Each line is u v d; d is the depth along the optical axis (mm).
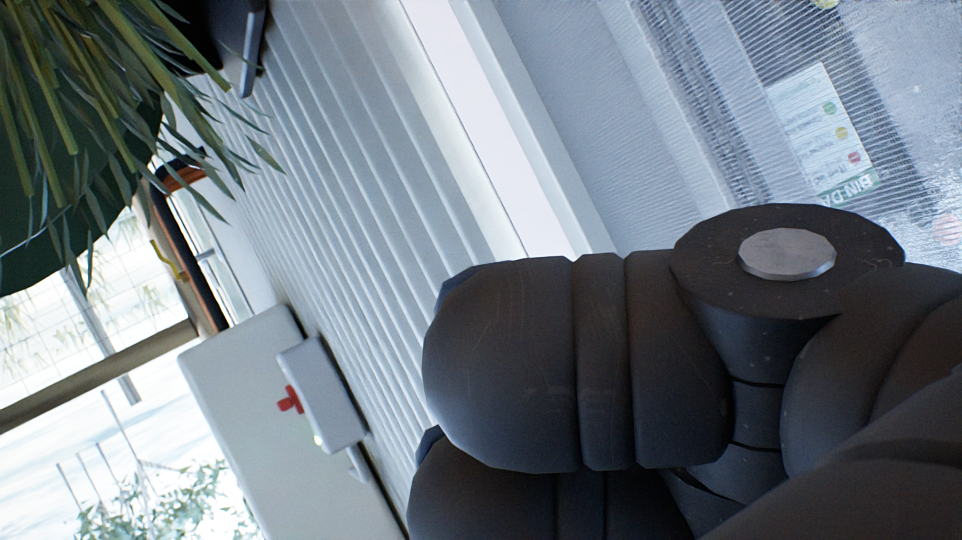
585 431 126
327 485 1979
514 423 126
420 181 807
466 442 130
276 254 1854
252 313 2975
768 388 122
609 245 609
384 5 649
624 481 143
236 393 1965
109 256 12202
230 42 1108
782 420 121
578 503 142
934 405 69
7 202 933
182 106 480
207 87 1632
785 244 128
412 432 1410
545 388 124
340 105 893
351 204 1042
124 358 4211
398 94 737
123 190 545
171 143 2827
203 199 562
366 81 808
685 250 129
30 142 552
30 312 13488
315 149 1107
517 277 129
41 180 938
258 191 1640
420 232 882
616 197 577
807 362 118
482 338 126
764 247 127
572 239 623
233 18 1029
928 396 71
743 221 133
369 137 882
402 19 631
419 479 149
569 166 609
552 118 606
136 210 4241
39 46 492
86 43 553
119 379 10774
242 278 2758
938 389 71
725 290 123
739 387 123
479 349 126
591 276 128
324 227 1261
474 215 680
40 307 13489
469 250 745
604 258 132
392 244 965
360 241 1110
